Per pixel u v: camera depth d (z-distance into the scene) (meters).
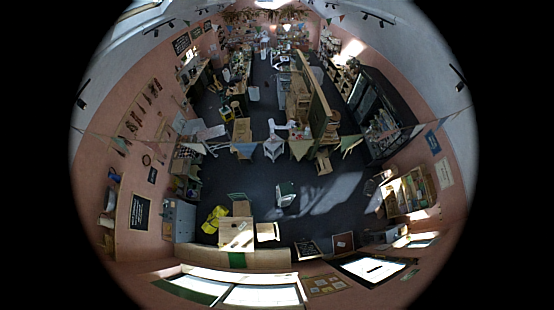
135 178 1.729
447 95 0.792
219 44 5.862
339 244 2.751
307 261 2.587
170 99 2.850
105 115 1.022
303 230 3.006
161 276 1.193
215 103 5.205
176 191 2.881
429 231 1.355
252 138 4.306
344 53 4.851
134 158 1.750
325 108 2.356
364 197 3.295
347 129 4.427
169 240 2.037
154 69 2.039
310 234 2.948
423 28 0.451
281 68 4.612
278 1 4.921
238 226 2.439
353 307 0.591
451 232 0.654
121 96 1.311
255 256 2.372
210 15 4.034
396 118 2.283
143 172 1.966
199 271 1.818
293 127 3.448
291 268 2.225
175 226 2.221
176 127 3.198
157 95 2.244
